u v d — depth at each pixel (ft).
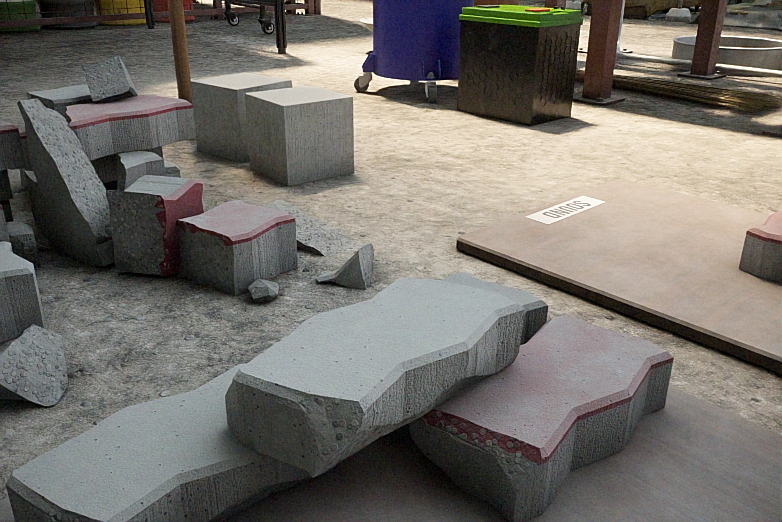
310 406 1.561
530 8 6.077
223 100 4.811
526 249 3.344
